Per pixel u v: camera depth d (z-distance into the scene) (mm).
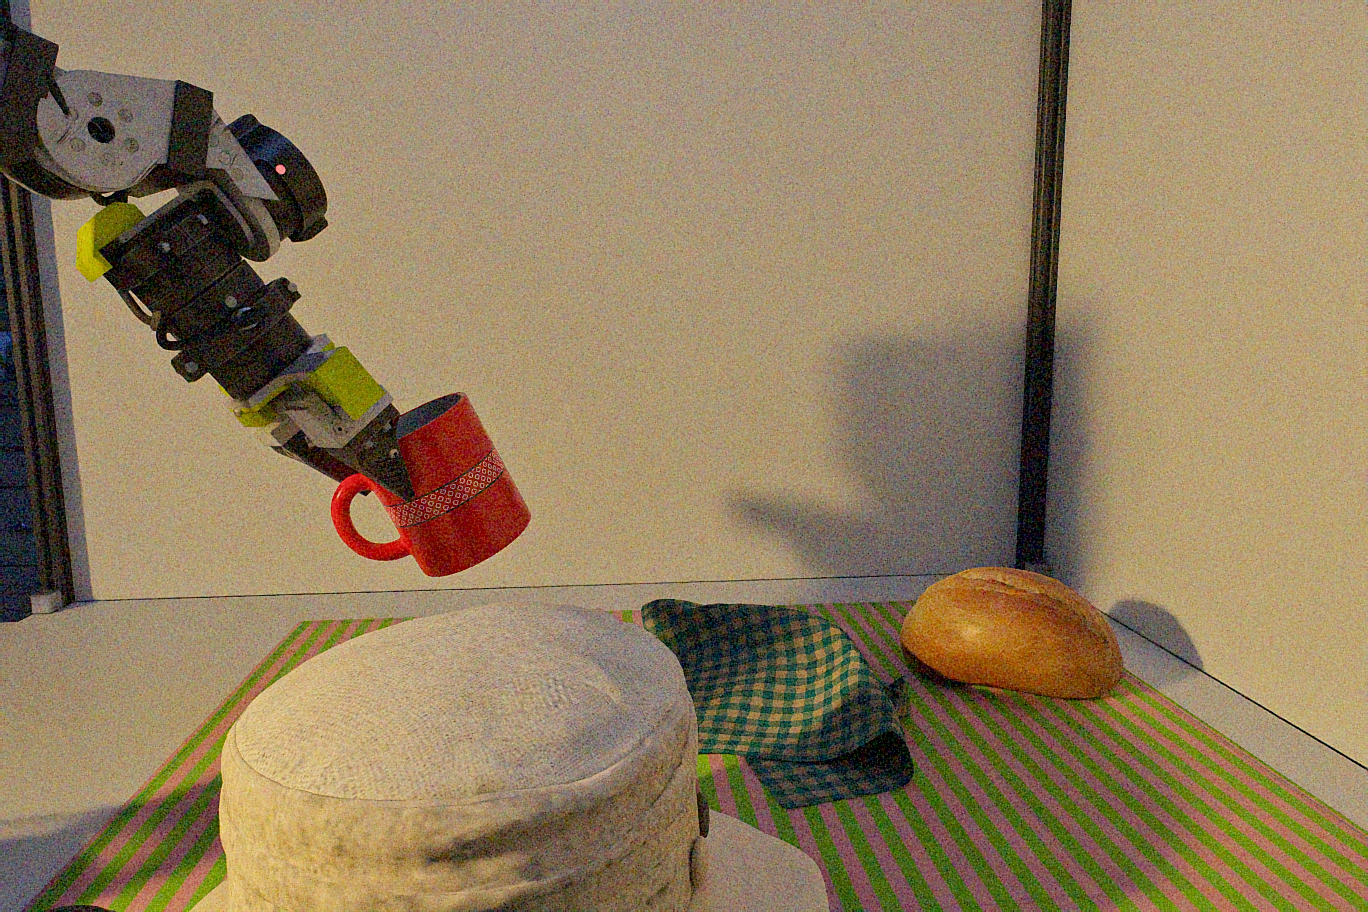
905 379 963
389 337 915
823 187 927
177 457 915
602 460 950
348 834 292
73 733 634
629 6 887
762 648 701
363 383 507
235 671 742
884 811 525
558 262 917
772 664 684
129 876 470
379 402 537
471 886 298
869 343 954
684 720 371
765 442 961
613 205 913
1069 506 926
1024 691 670
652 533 965
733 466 962
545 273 917
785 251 933
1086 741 608
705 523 968
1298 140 615
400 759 309
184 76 865
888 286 947
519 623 398
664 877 353
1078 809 526
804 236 932
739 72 904
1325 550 600
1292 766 575
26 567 1751
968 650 667
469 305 916
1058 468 946
